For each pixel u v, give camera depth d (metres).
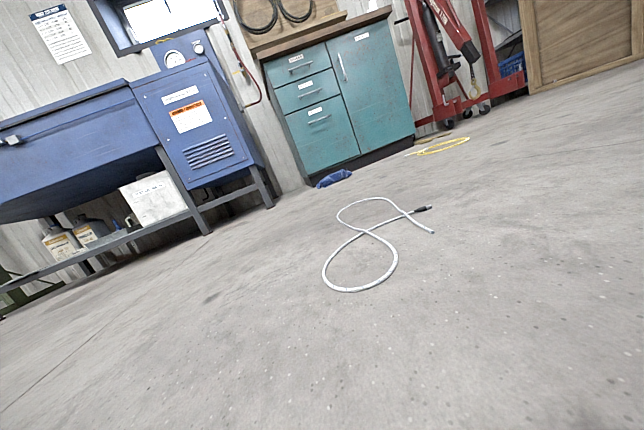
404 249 0.284
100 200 1.850
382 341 0.169
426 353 0.147
